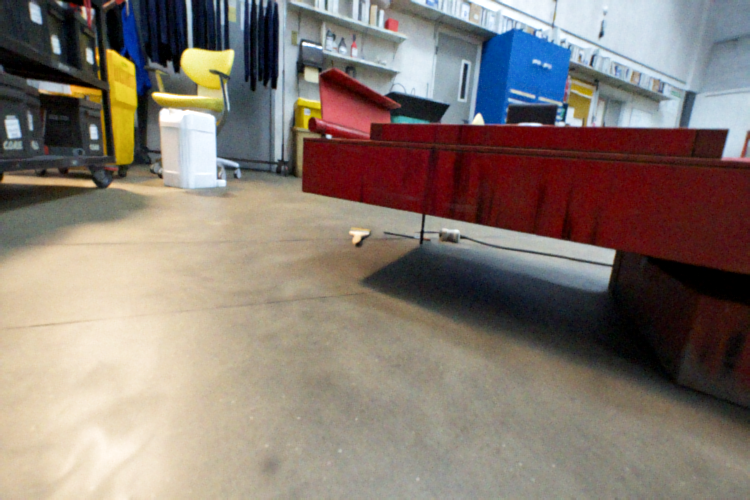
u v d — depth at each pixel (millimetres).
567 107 5972
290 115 4179
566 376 403
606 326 559
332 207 1625
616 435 315
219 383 331
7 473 225
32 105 1072
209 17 2941
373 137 587
